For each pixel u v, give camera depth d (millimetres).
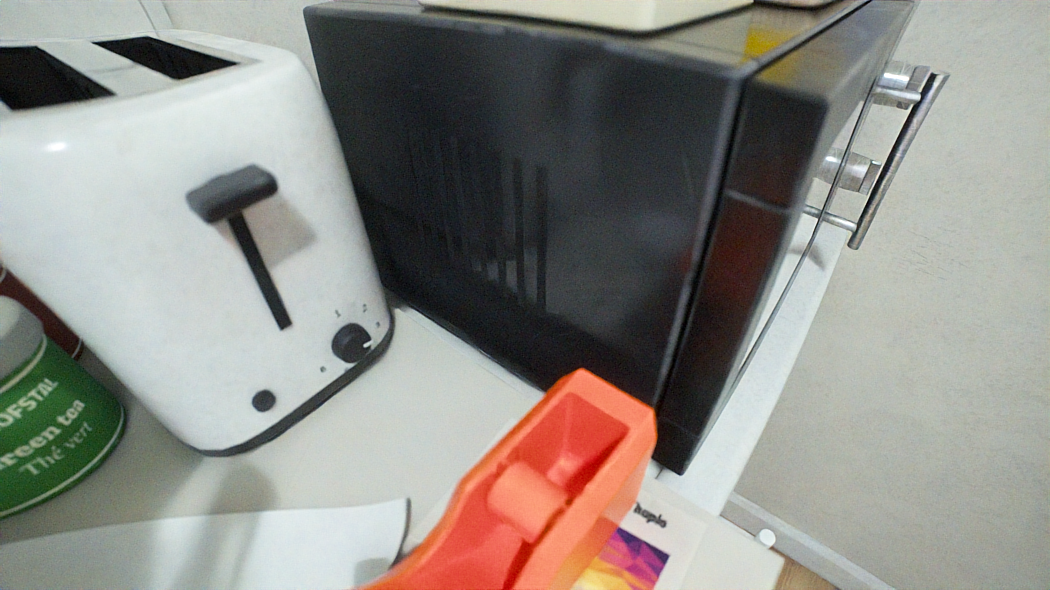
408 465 259
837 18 259
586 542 177
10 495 223
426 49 240
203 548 218
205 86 185
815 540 942
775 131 151
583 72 189
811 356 730
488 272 315
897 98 334
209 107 177
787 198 161
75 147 150
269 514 232
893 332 615
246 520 229
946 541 728
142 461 255
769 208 168
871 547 845
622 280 239
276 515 231
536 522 168
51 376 226
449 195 298
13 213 149
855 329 654
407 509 239
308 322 252
